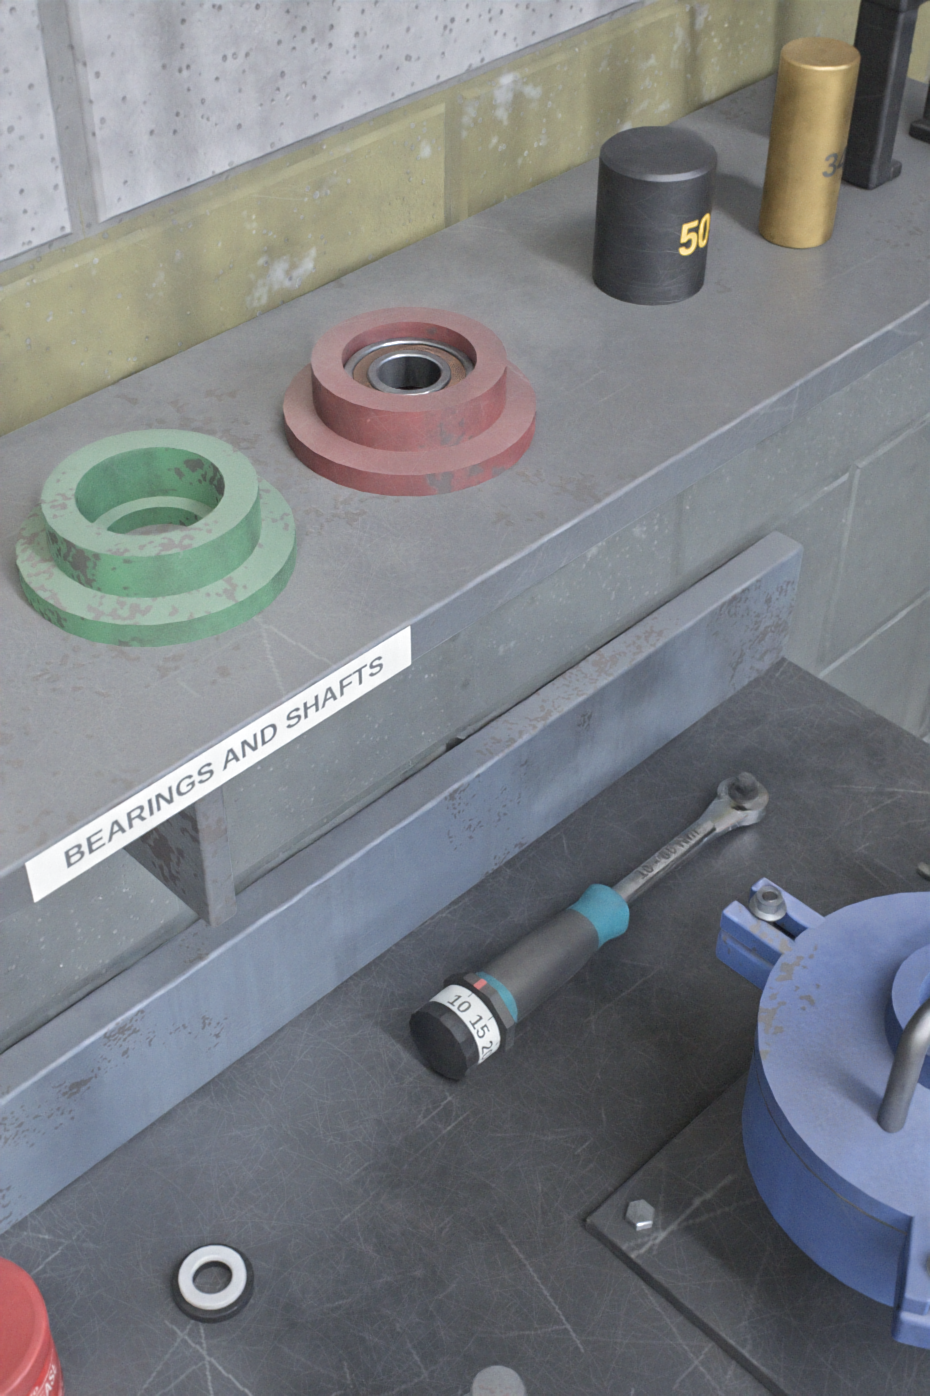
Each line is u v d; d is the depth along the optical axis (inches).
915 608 58.85
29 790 22.30
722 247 32.35
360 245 31.90
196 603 24.29
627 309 30.76
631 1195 37.29
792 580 48.28
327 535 26.11
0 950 34.44
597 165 34.69
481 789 42.00
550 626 42.94
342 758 39.48
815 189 31.51
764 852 44.99
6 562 25.63
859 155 33.64
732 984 41.93
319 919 39.77
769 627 48.72
